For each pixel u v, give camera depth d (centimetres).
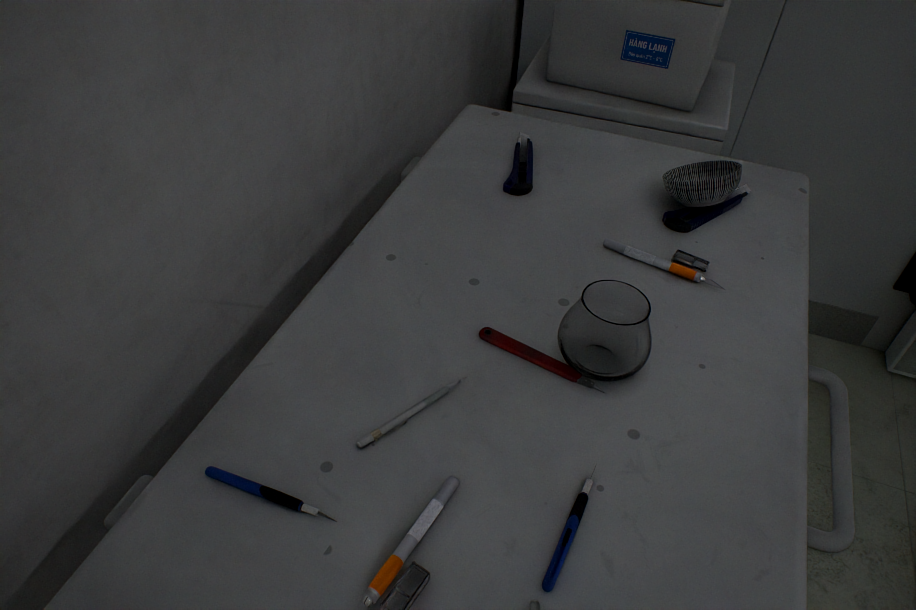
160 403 77.1
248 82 75.9
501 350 73.1
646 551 56.5
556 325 76.2
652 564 55.7
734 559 56.2
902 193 160.9
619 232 89.4
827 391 180.0
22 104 50.9
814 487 158.2
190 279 75.9
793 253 87.0
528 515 58.7
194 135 69.9
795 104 156.9
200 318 79.8
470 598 53.3
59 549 68.2
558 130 109.5
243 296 87.2
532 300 79.2
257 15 74.1
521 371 71.0
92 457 69.0
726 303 79.6
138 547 55.7
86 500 69.9
